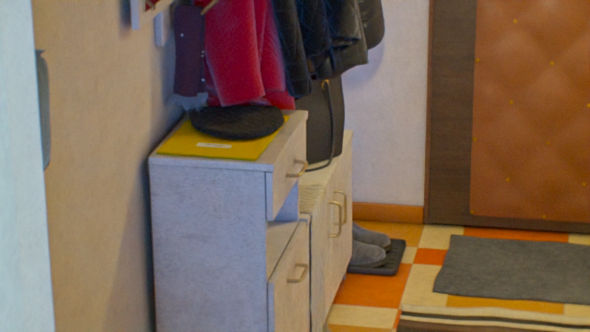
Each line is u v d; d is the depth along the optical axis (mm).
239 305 3264
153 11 3105
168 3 3213
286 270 3362
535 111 4550
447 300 4224
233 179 3164
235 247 3218
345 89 4691
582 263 4453
